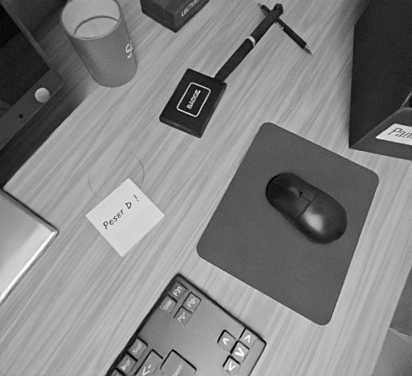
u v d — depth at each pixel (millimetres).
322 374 296
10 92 250
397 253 338
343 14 463
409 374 938
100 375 291
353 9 467
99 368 293
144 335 292
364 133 346
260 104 403
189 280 323
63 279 320
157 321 297
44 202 349
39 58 257
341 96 410
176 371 278
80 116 390
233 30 446
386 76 323
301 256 331
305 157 373
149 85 409
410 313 825
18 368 291
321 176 364
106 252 331
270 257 330
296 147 377
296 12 462
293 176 336
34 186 356
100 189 356
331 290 319
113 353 298
